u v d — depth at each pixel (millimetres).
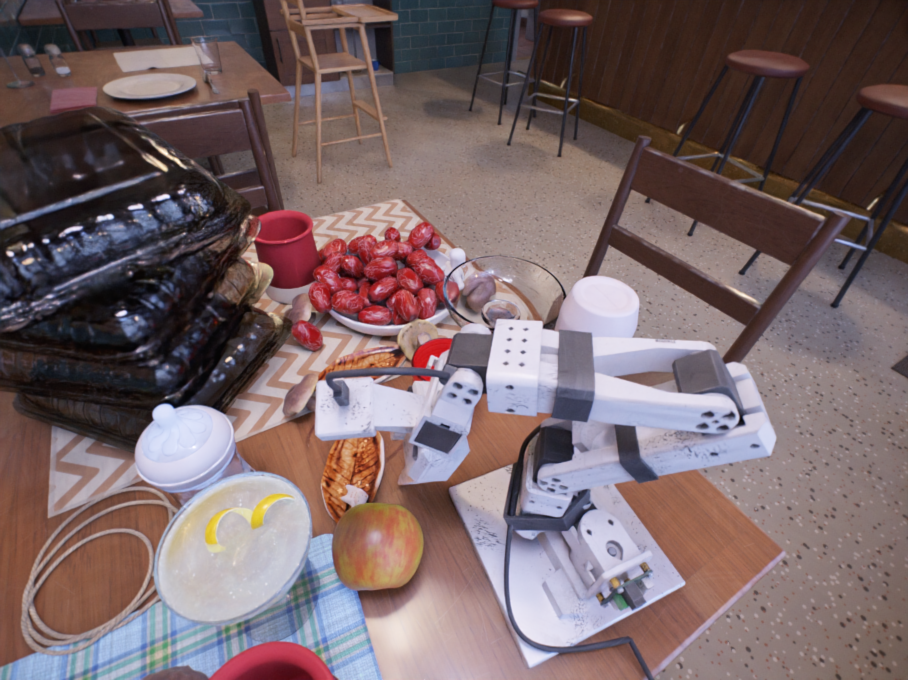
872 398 1538
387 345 586
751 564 402
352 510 364
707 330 1766
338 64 2374
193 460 322
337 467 453
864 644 1006
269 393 522
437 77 4332
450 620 362
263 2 3210
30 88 1311
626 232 962
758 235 760
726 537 419
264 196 1076
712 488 455
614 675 339
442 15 4248
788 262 738
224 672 248
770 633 1015
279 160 2802
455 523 420
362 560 333
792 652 990
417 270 609
